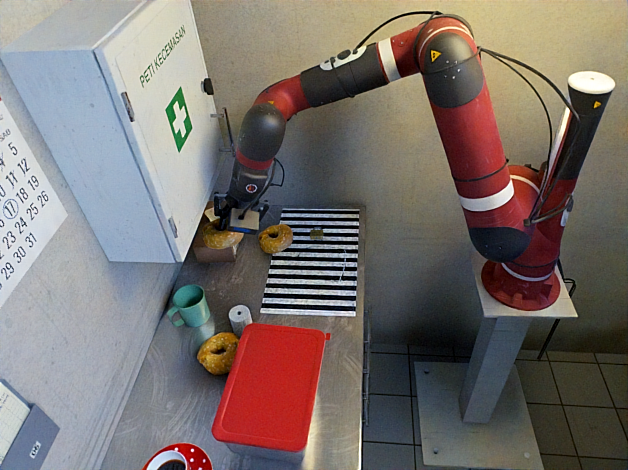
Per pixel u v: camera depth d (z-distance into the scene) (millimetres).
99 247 972
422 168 1459
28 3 759
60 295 850
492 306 1268
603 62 1184
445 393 1930
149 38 819
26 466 719
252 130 962
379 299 1925
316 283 1306
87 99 736
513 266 1223
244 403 956
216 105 1377
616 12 1102
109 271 1011
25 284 763
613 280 1716
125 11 795
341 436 996
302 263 1366
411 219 1608
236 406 952
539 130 1331
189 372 1134
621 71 1195
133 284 1116
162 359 1166
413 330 2049
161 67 868
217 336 1155
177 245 956
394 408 1914
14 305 740
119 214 906
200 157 1077
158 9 852
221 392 1089
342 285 1295
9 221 724
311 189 1560
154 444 1011
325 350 1152
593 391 1908
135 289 1126
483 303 1278
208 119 1127
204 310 1215
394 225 1635
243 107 1373
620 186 1433
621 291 1752
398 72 980
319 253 1391
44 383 812
